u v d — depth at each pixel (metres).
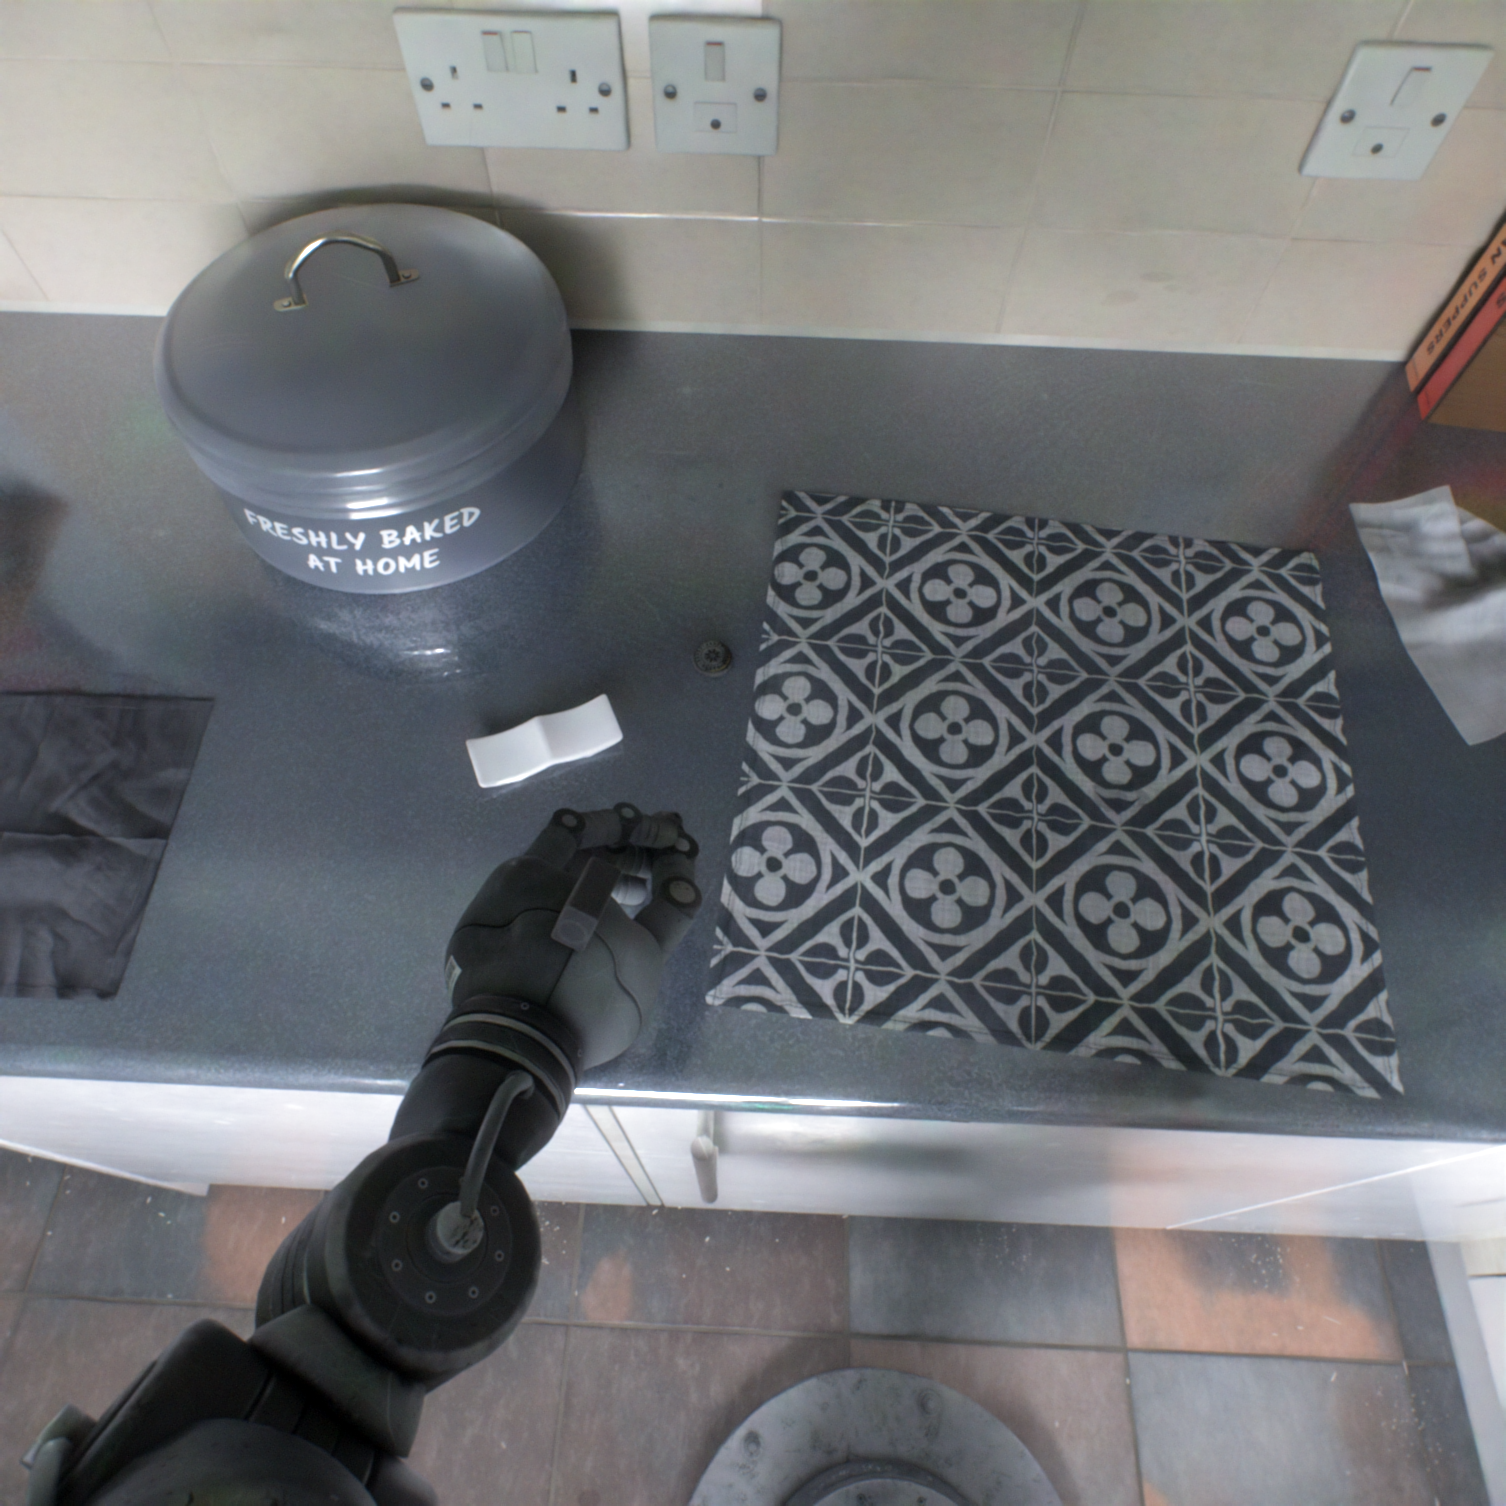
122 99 0.723
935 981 0.595
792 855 0.633
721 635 0.714
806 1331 1.303
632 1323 1.306
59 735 0.669
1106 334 0.856
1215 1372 1.283
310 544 0.689
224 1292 1.320
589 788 0.656
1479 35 0.649
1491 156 0.714
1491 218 0.753
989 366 0.849
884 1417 1.219
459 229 0.721
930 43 0.669
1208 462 0.799
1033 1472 1.193
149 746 0.668
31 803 0.645
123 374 0.838
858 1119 0.692
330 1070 0.571
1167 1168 0.823
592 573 0.740
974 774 0.662
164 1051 0.574
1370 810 0.652
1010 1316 1.312
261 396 0.636
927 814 0.647
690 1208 1.372
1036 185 0.750
